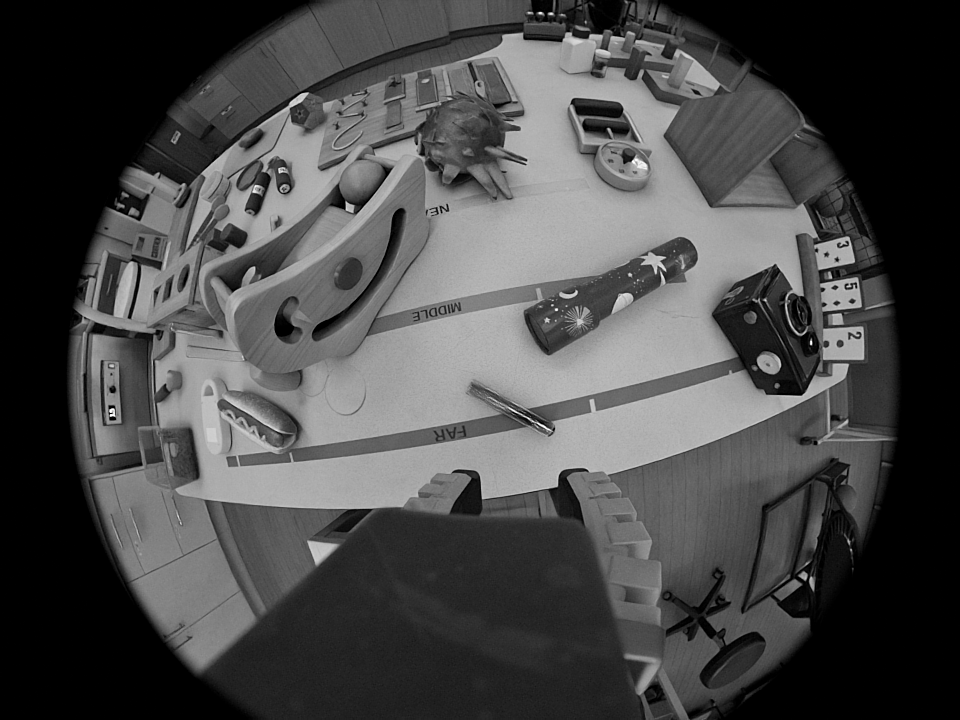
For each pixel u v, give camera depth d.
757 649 0.392
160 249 0.877
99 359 0.485
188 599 0.615
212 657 0.522
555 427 0.263
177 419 0.327
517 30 1.061
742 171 0.168
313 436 0.288
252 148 0.325
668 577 0.916
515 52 0.279
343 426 0.284
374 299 0.256
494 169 0.249
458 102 0.183
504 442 0.267
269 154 0.321
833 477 0.687
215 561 0.917
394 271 0.257
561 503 0.097
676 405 0.250
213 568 0.880
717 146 0.180
